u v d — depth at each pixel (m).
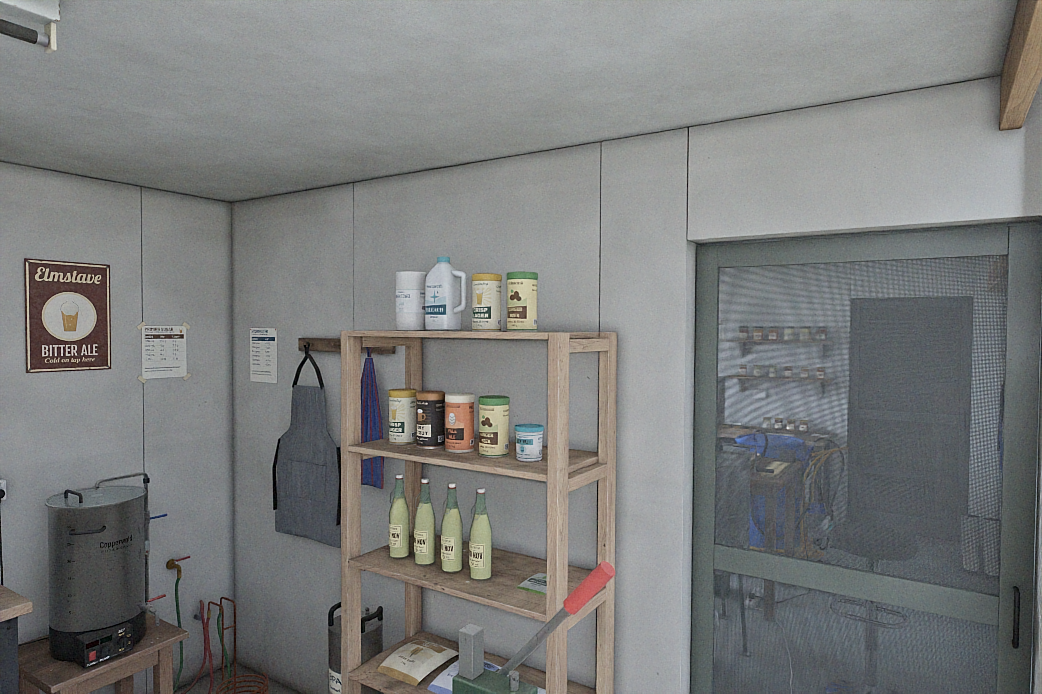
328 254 2.972
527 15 1.333
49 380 2.693
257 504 3.295
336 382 2.961
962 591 1.767
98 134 2.179
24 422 2.622
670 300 2.102
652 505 2.150
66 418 2.748
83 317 2.790
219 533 3.345
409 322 2.370
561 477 1.888
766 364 2.041
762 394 6.149
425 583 2.151
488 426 2.139
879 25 1.368
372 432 2.741
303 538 3.107
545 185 2.345
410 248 2.702
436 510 2.655
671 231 2.095
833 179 1.837
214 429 3.310
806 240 1.961
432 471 2.662
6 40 1.463
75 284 2.762
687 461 2.121
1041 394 1.655
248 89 1.758
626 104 1.859
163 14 1.337
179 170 2.677
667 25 1.373
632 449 2.184
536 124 2.046
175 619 3.160
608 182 2.211
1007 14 1.317
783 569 2.016
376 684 2.286
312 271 3.033
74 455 2.776
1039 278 1.664
